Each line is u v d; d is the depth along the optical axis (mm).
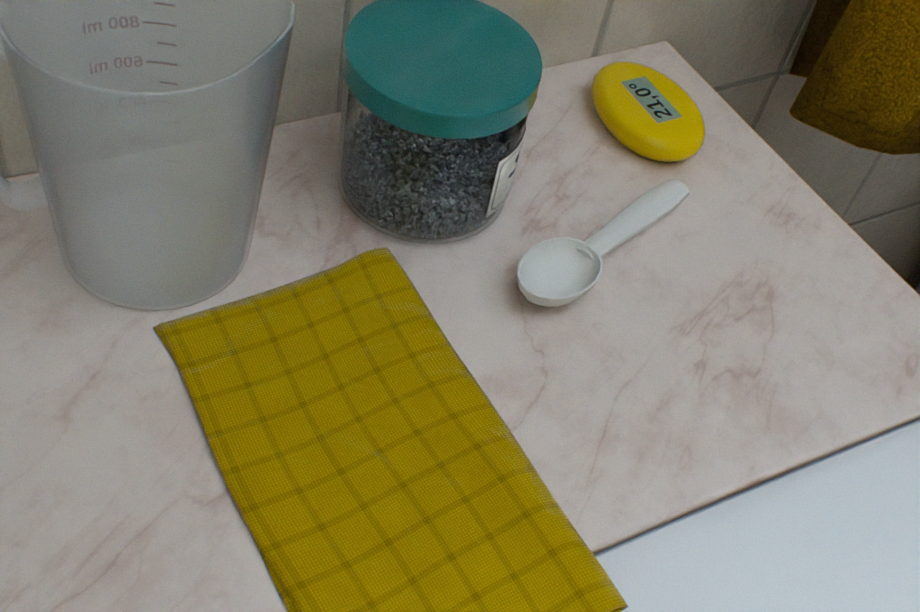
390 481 536
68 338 567
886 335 657
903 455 600
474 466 547
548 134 733
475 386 583
